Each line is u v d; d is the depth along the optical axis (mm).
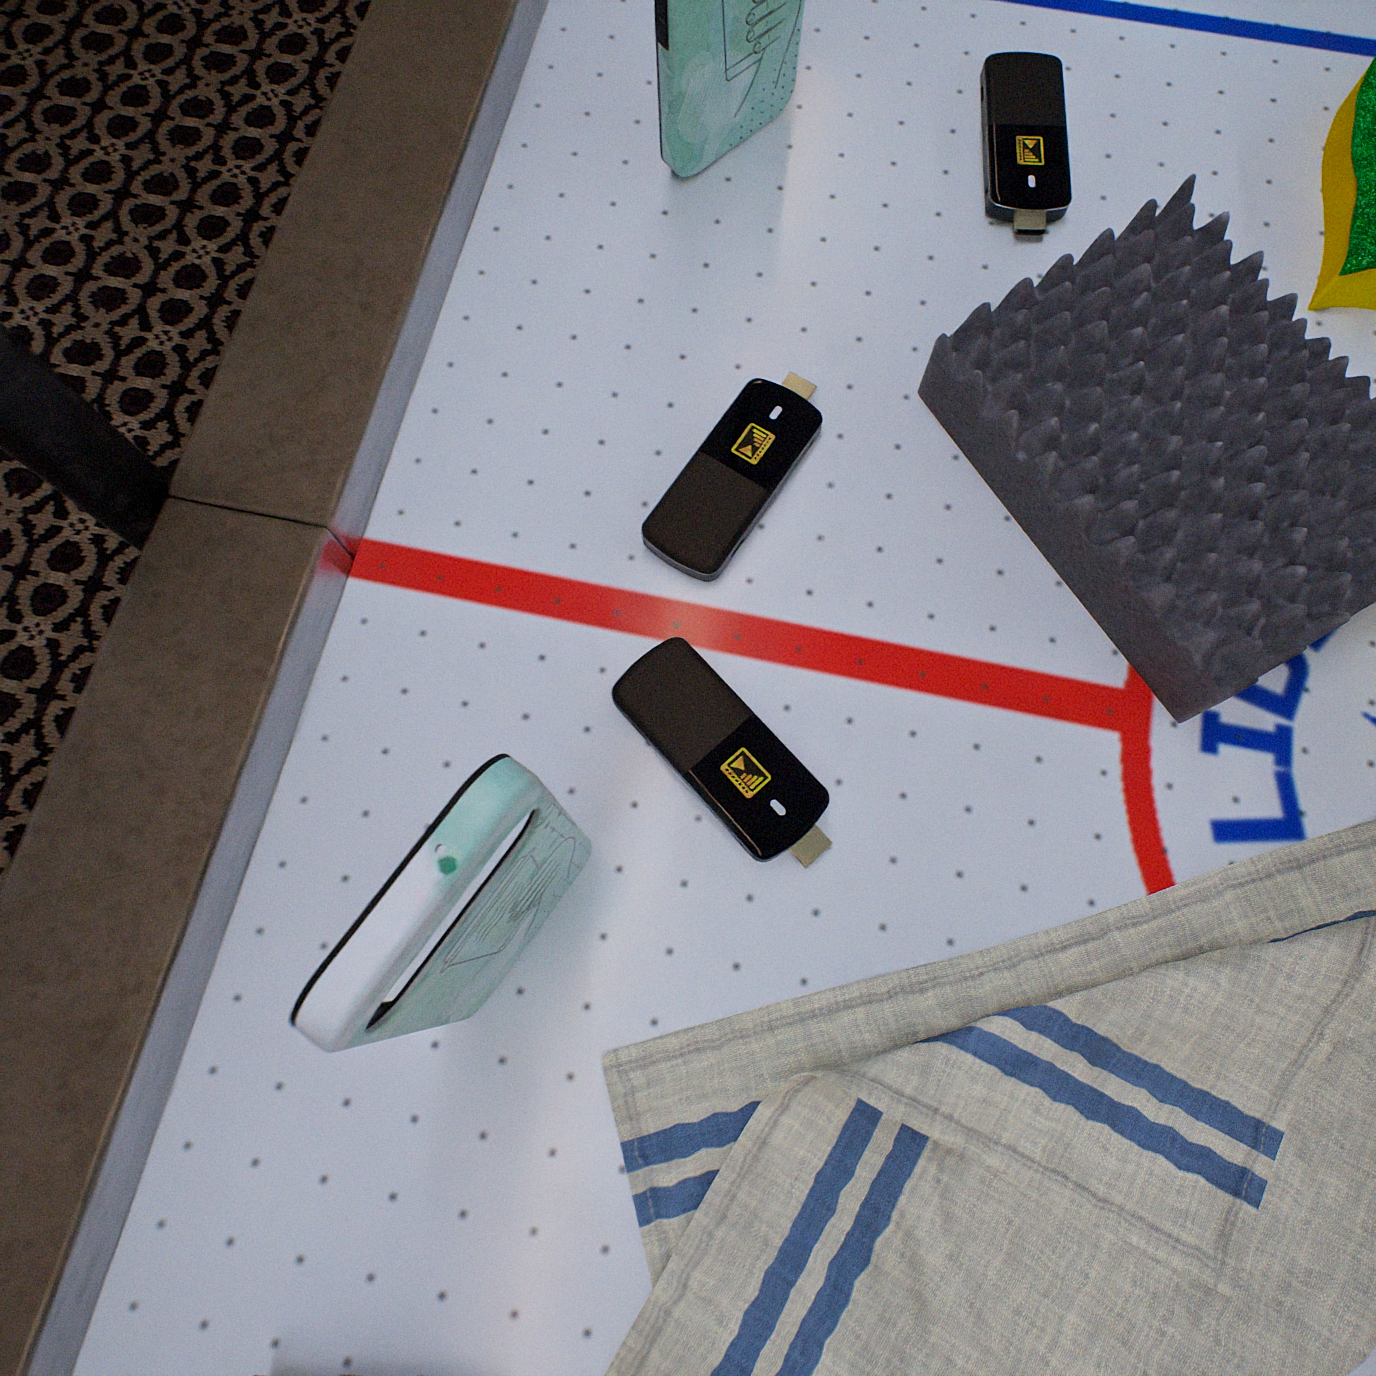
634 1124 344
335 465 390
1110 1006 338
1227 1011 337
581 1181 339
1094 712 388
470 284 451
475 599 404
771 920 365
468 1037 354
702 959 361
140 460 381
